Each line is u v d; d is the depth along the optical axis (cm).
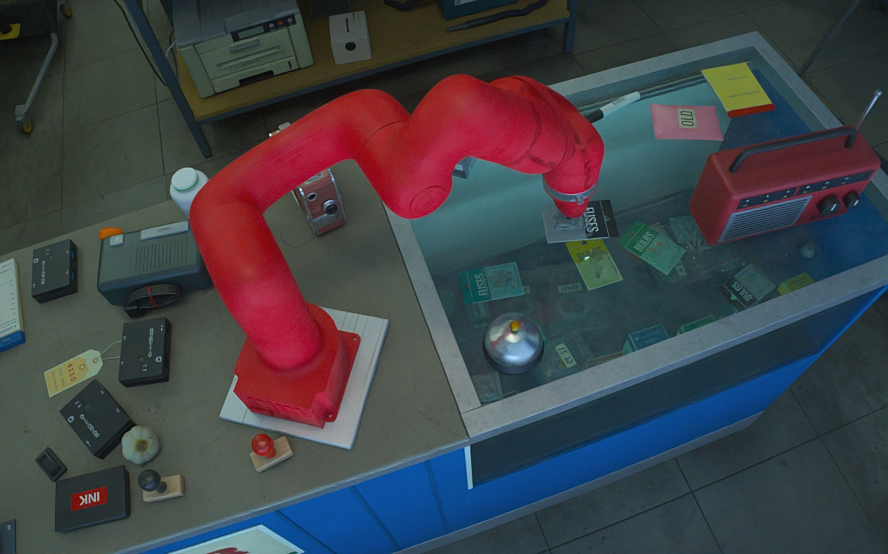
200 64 214.5
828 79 239.9
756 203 88.8
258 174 73.2
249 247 67.8
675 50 252.6
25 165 245.8
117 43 281.1
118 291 95.3
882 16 257.6
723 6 265.5
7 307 99.9
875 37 251.0
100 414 87.5
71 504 82.1
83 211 230.9
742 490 164.9
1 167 246.5
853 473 164.4
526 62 253.7
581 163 80.6
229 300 67.8
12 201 236.4
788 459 167.9
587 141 80.0
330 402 84.4
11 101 267.0
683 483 167.3
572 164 80.5
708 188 92.4
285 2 212.0
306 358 81.4
